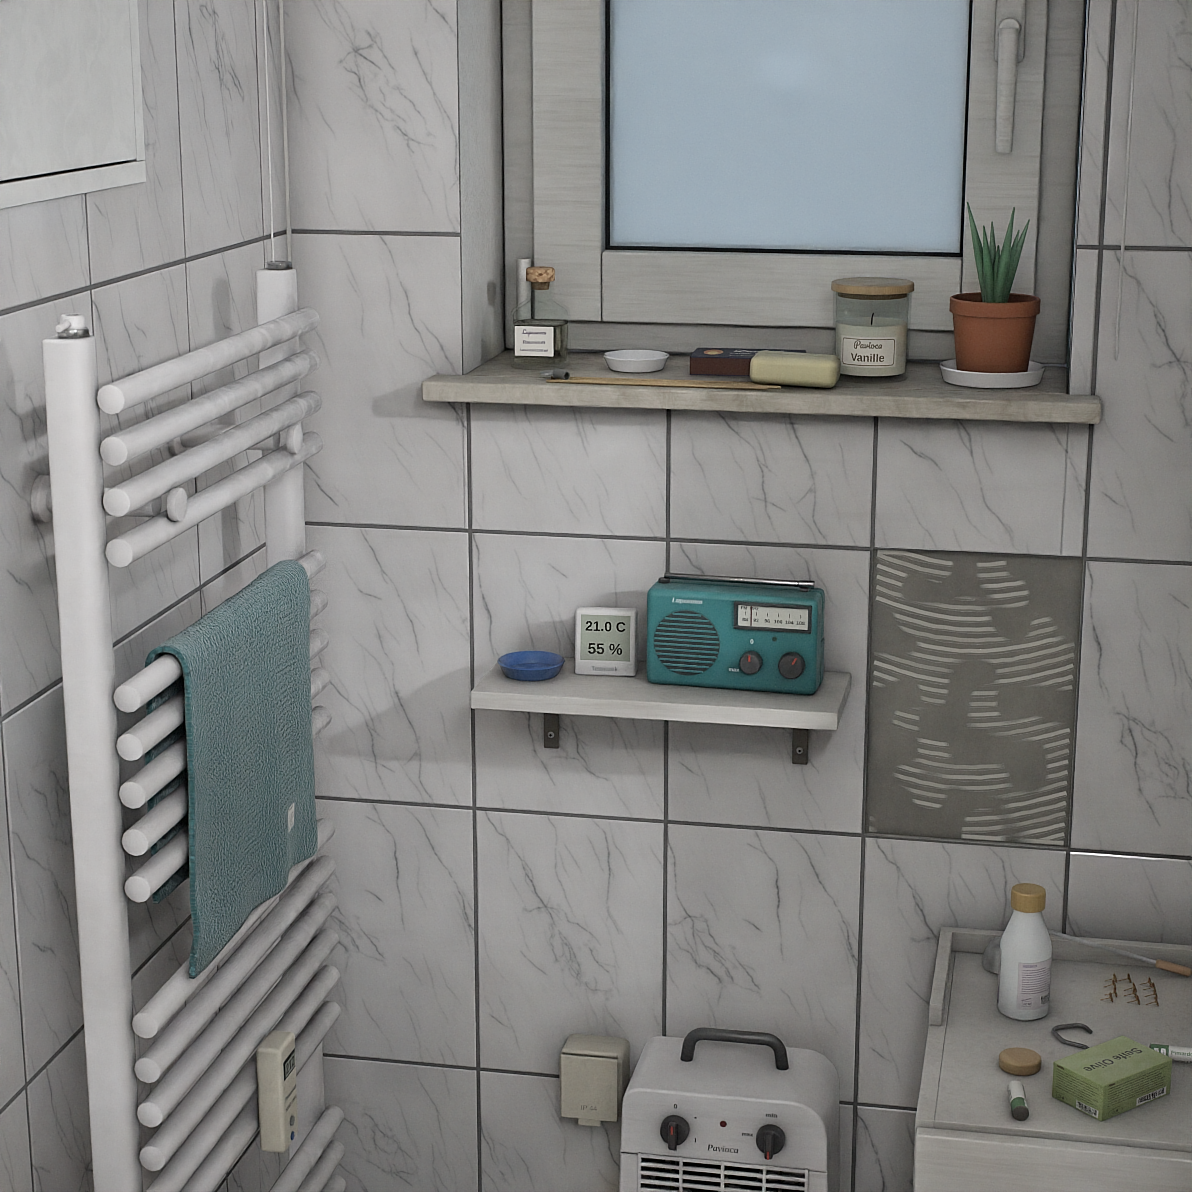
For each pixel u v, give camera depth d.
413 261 2.275
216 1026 1.912
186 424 1.756
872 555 2.262
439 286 2.276
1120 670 2.234
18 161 1.687
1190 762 2.243
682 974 2.407
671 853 2.376
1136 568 2.207
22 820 1.757
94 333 1.846
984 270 2.211
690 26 2.342
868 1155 2.416
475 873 2.428
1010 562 2.238
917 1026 2.369
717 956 2.394
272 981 2.023
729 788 2.345
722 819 2.355
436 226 2.262
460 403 2.302
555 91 2.357
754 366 2.207
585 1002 2.438
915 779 2.312
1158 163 2.111
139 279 1.929
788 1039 2.401
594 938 2.417
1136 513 2.193
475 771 2.399
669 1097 2.260
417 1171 2.530
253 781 1.931
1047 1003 2.154
